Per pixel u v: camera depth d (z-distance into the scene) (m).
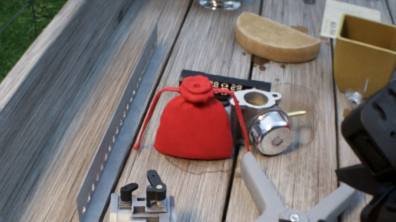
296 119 0.660
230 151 0.596
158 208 0.465
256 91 0.607
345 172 0.428
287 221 0.410
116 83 0.722
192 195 0.569
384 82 0.648
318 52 0.757
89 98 0.698
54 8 2.562
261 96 0.608
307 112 0.671
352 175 0.423
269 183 0.531
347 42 0.633
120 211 0.473
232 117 0.603
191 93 0.541
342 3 0.909
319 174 0.588
